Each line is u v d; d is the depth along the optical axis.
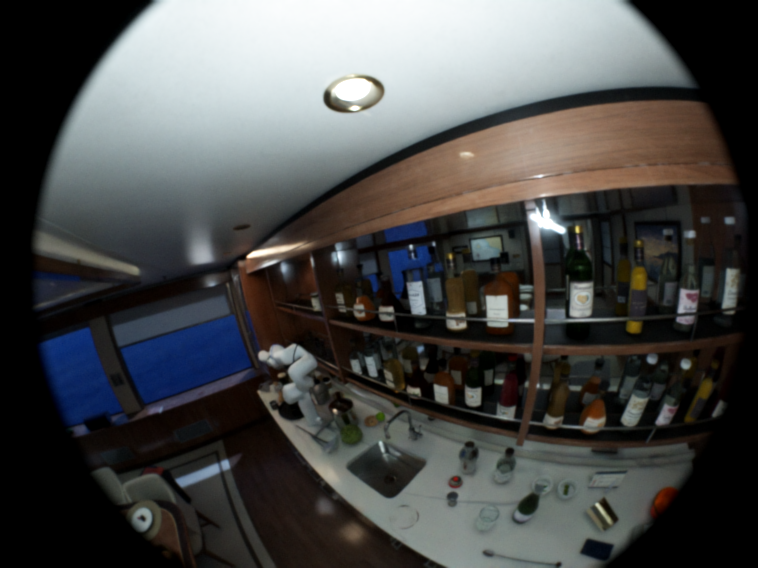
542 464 0.531
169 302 1.625
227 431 1.708
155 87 0.059
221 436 1.640
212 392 1.720
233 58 0.087
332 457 0.851
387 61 0.152
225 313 2.211
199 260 1.114
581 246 0.389
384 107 0.245
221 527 0.495
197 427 1.420
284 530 0.690
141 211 0.233
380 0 0.071
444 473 0.676
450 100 0.236
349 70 0.158
